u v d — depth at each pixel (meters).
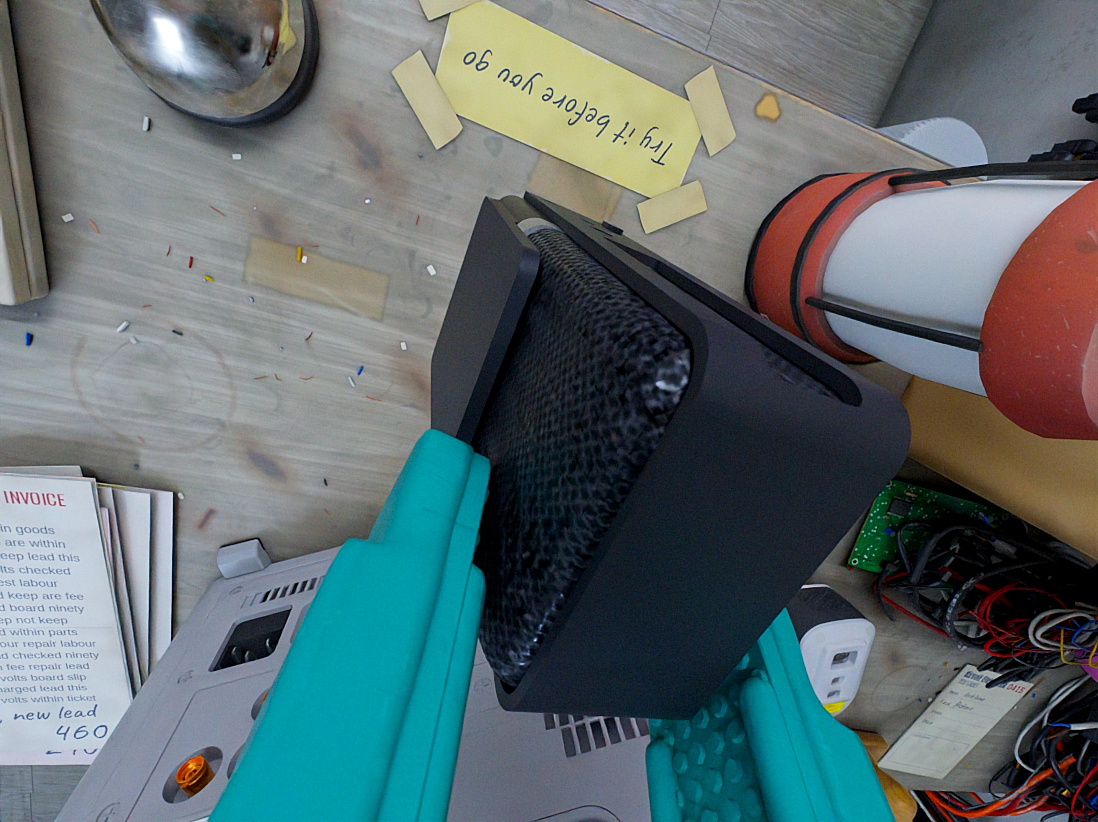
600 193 0.281
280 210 0.260
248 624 0.282
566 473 0.058
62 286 0.258
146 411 0.287
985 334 0.174
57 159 0.238
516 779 0.177
